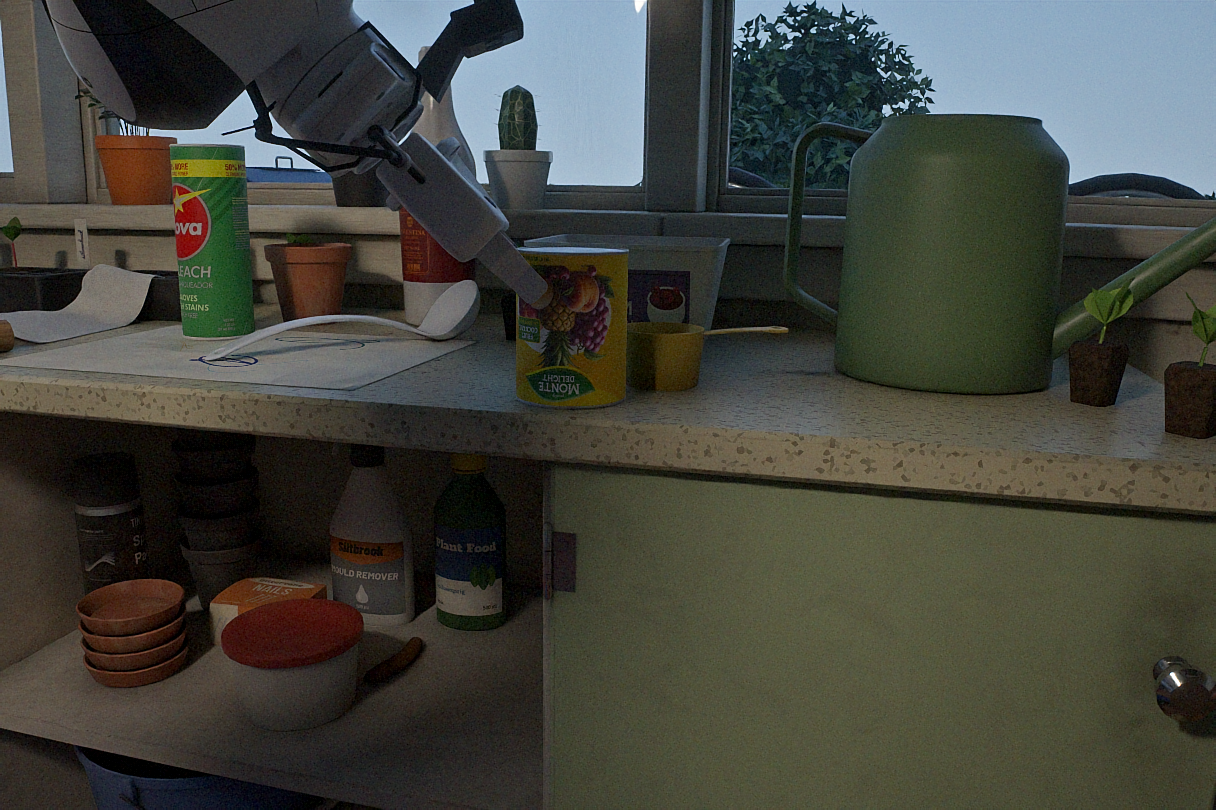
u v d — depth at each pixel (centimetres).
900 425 58.6
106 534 94.7
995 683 57.4
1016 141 65.0
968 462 53.6
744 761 62.7
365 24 56.9
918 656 58.3
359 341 87.2
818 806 62.1
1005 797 58.8
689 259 77.1
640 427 58.2
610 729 64.7
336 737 81.8
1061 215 67.6
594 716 64.8
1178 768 55.7
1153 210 97.3
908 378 68.8
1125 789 56.8
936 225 66.1
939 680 58.3
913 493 56.3
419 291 96.8
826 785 61.6
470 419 60.7
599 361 61.3
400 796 74.2
